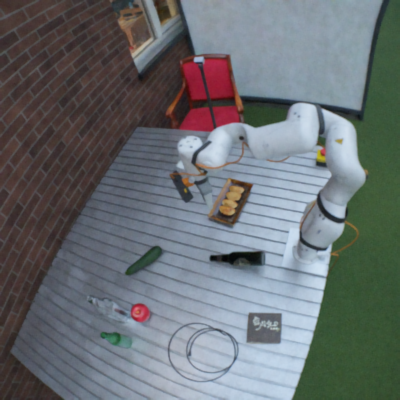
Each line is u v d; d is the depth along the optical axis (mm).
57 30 1144
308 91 2515
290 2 1775
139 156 1626
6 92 994
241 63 2551
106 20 1453
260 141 628
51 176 1391
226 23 2203
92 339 1042
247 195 1262
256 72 2579
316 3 1685
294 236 1092
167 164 1528
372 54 1814
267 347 876
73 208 1595
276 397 760
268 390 776
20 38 963
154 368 915
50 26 1093
